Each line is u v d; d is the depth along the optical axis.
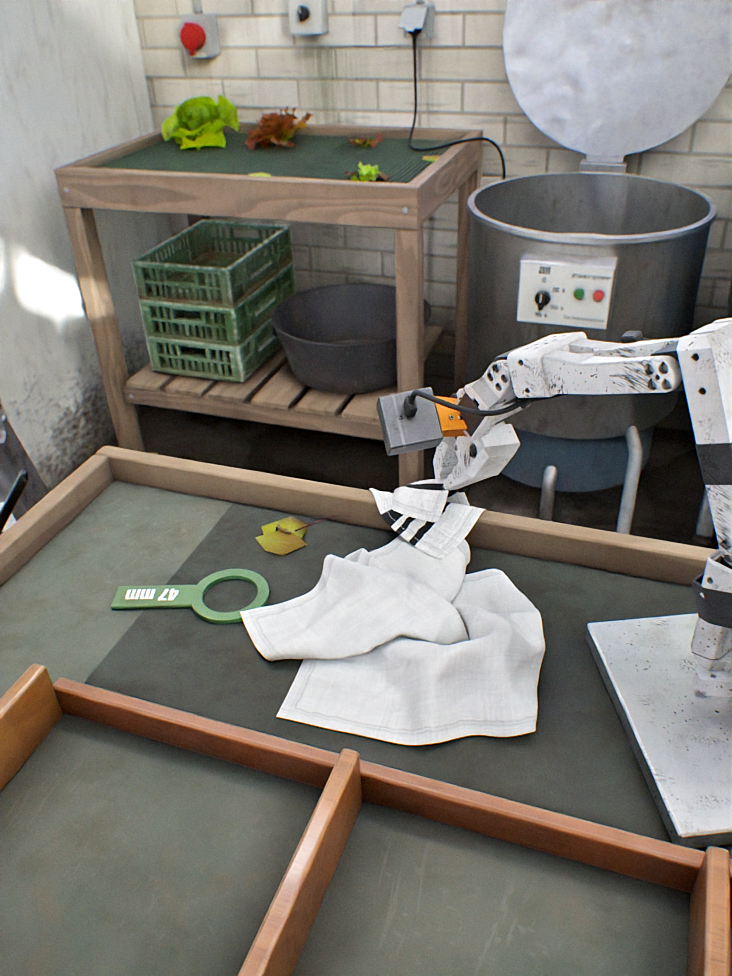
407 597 0.634
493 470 0.672
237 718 0.587
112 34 2.360
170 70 2.533
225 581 0.713
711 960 0.388
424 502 0.732
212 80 2.506
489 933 0.455
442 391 2.828
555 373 0.559
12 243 2.131
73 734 0.580
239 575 0.711
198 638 0.656
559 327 1.862
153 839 0.510
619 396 1.944
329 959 0.446
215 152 2.272
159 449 2.634
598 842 0.470
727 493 0.484
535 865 0.487
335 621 0.629
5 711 0.534
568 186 2.207
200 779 0.546
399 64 2.302
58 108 2.206
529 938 0.451
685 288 1.865
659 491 2.340
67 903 0.477
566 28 2.053
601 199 2.208
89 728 0.584
